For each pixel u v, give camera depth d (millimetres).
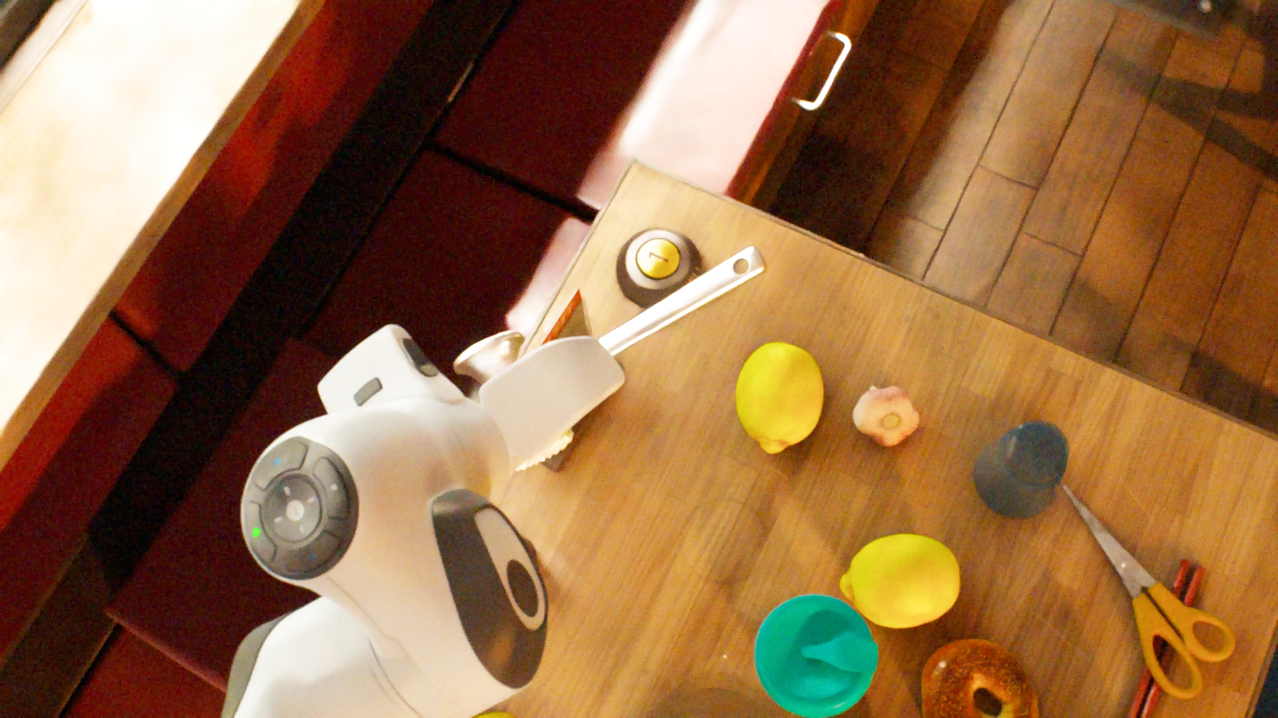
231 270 1447
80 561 1469
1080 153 2096
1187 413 1212
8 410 1007
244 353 1552
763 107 1646
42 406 1034
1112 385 1223
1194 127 2108
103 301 1050
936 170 2092
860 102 2138
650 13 1699
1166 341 1981
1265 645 1137
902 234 2054
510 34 1693
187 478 1500
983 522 1181
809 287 1265
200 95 1101
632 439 1217
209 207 1353
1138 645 1140
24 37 1126
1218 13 2168
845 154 2106
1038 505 1185
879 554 1109
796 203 2077
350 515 662
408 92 1671
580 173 1620
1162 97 2128
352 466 668
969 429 1212
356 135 1651
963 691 1103
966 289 2019
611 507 1195
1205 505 1182
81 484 1351
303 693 709
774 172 1902
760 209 1927
